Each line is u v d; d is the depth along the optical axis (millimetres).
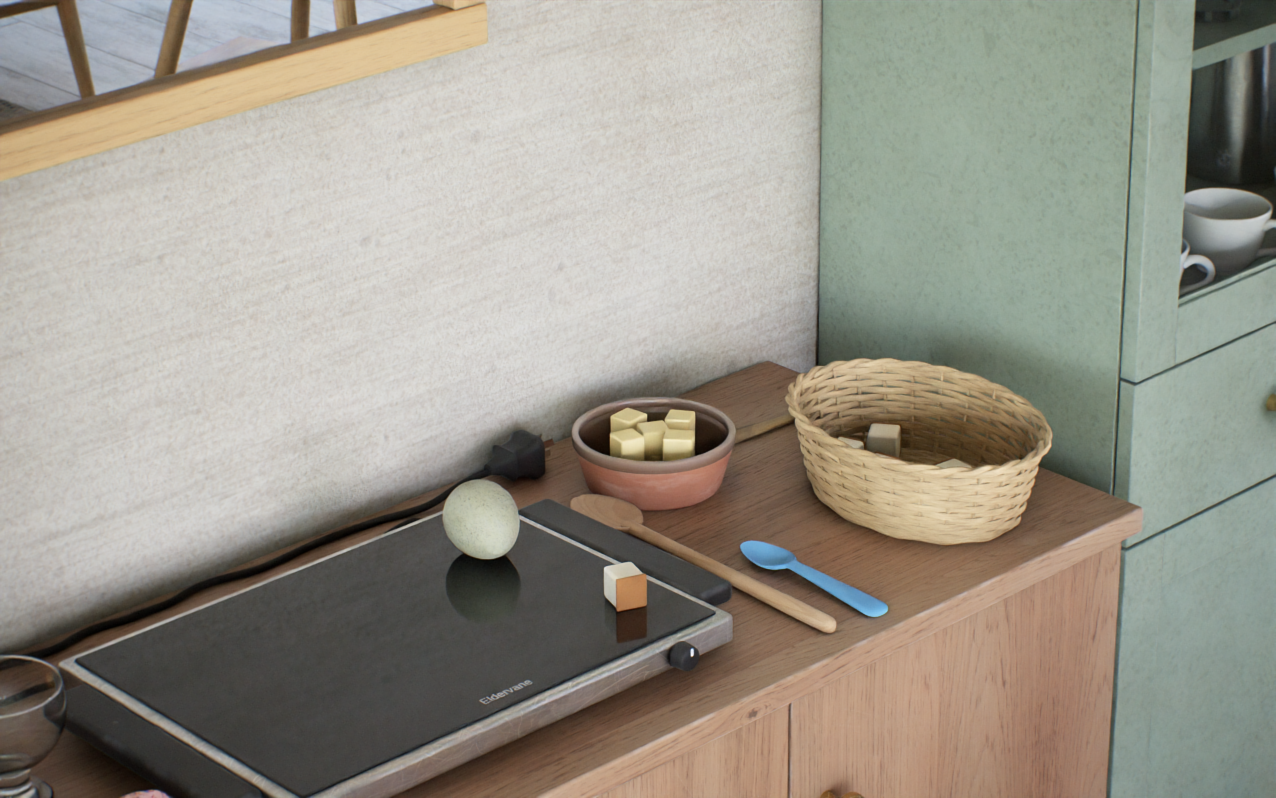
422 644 2426
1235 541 2980
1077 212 2780
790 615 2546
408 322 2696
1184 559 2928
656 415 2816
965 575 2613
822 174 2998
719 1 2843
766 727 2475
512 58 2690
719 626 2467
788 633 2523
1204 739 3061
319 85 2516
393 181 2638
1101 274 2780
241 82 2461
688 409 2809
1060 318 2831
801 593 2585
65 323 2446
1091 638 2753
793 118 2957
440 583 2519
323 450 2671
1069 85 2744
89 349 2469
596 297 2845
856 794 2532
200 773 2256
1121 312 2778
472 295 2739
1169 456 2860
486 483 2547
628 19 2771
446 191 2682
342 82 2532
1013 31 2772
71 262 2433
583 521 2625
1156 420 2829
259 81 2473
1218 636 3023
